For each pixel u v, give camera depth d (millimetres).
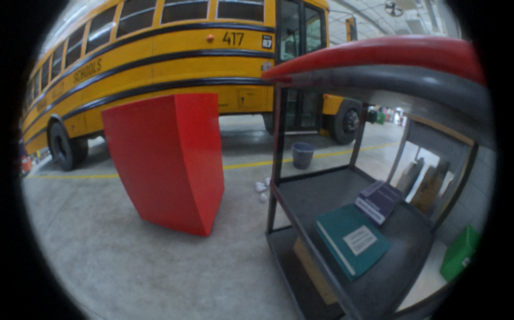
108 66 856
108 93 995
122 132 487
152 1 1068
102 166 1376
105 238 488
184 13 1873
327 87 222
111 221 649
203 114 712
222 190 1158
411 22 1372
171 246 656
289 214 385
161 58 1104
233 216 973
